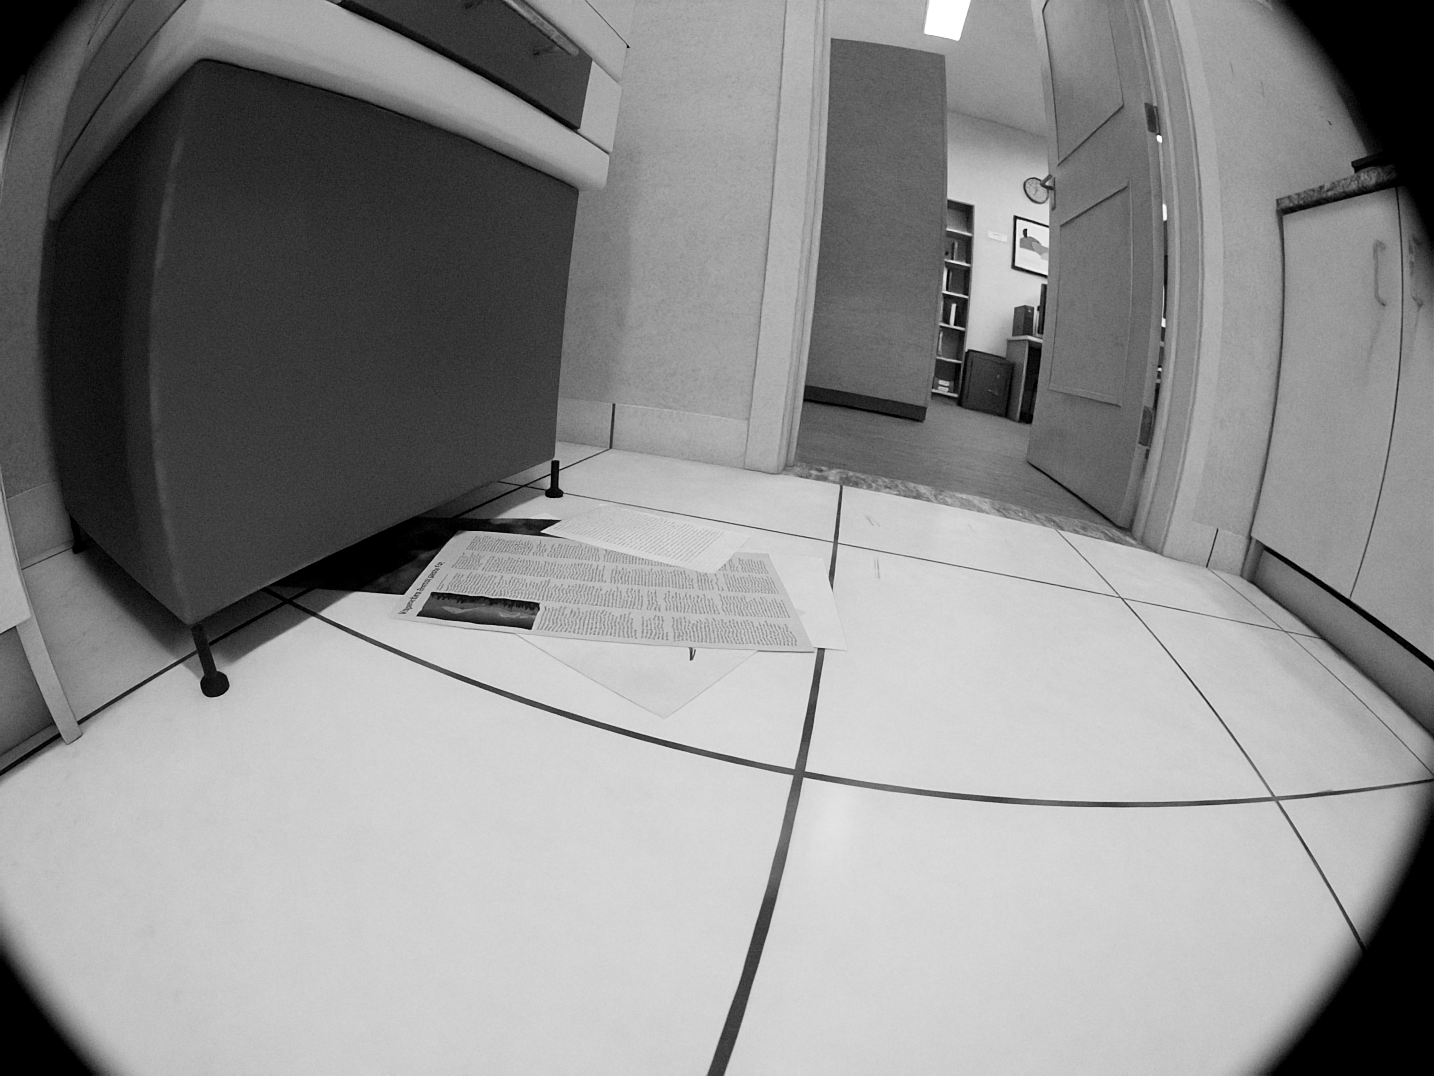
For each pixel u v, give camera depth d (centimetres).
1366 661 35.6
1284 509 62.9
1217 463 76.9
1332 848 13.9
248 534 32.1
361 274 37.4
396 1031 12.7
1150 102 65.9
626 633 46.5
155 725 23.3
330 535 41.0
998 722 37.0
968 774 31.6
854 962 18.8
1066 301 140.0
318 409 37.1
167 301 20.9
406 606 45.8
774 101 84.8
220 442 28.2
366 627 41.6
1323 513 50.1
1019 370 402.7
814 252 100.7
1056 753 32.8
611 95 60.5
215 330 25.4
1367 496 37.6
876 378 245.0
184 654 31.2
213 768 22.5
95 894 10.6
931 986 16.8
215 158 19.8
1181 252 72.6
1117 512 103.2
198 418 25.9
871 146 209.9
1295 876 13.9
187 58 13.9
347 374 39.3
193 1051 7.2
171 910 12.8
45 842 10.8
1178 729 33.3
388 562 53.4
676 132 91.9
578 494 82.4
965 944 18.9
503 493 79.6
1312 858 14.3
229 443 29.1
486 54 35.9
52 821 12.2
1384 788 15.3
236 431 29.5
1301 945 9.2
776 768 32.5
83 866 11.4
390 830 23.4
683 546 66.3
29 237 24.1
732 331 101.8
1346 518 43.3
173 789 19.6
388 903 19.0
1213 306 67.2
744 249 96.4
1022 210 398.2
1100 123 91.7
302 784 24.3
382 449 45.7
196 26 11.8
